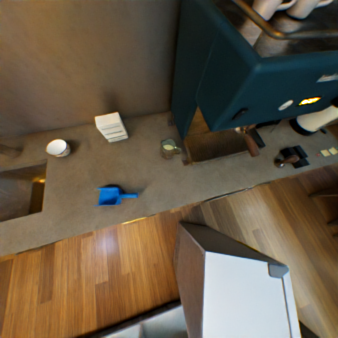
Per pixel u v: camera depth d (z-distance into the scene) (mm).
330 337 1055
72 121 592
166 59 439
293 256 1267
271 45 180
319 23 219
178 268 932
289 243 1311
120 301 1060
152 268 1160
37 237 438
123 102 564
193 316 517
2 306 1006
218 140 600
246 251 614
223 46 206
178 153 550
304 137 686
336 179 1635
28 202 678
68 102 498
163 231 1281
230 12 214
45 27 302
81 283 1089
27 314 998
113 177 536
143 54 407
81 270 1123
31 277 1084
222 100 239
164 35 375
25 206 658
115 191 511
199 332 442
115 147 592
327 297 1157
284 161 569
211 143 545
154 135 631
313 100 285
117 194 507
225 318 435
